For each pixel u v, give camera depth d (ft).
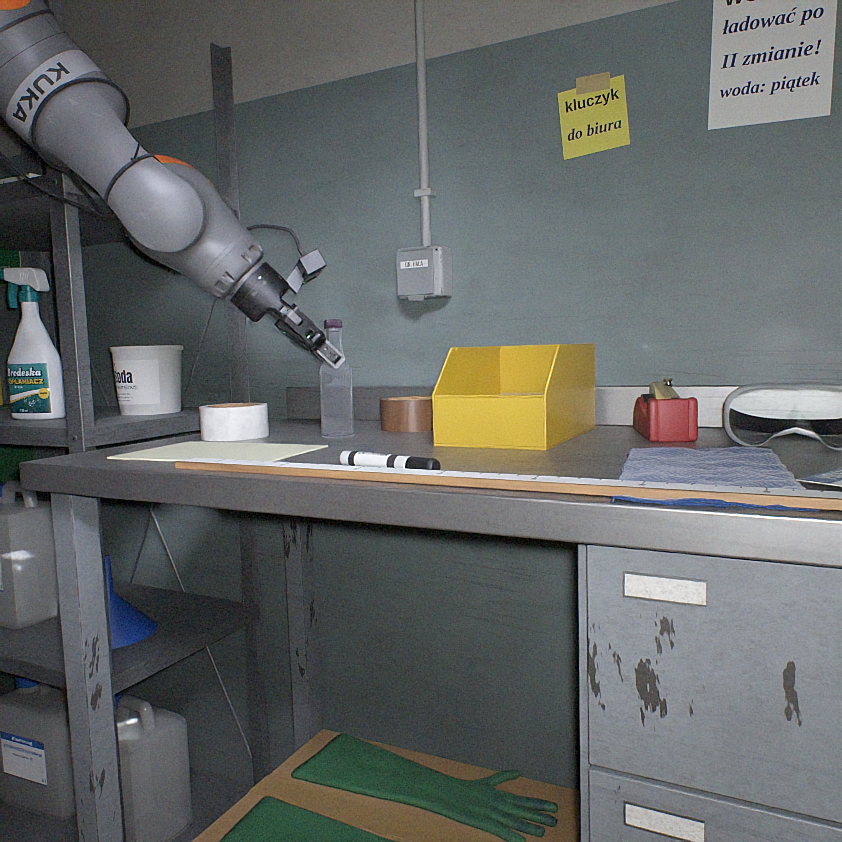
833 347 3.195
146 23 4.798
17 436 3.839
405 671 4.390
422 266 3.846
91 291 5.295
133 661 3.966
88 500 3.046
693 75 3.339
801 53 3.133
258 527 4.802
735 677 1.841
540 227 3.736
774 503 1.741
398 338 4.179
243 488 2.413
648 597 1.919
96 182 2.920
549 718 3.992
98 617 3.099
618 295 3.592
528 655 4.011
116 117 2.941
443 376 3.097
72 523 2.984
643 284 3.533
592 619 1.997
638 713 1.965
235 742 5.099
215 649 5.095
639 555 1.920
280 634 4.810
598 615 1.988
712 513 1.748
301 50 4.278
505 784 3.682
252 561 4.800
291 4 4.277
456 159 3.906
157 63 4.790
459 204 3.925
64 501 2.989
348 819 3.444
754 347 3.339
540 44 3.641
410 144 4.020
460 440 2.986
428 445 3.072
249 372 4.703
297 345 4.508
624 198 3.532
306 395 4.415
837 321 3.178
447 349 4.045
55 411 4.188
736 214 3.316
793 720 1.789
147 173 2.901
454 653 4.223
